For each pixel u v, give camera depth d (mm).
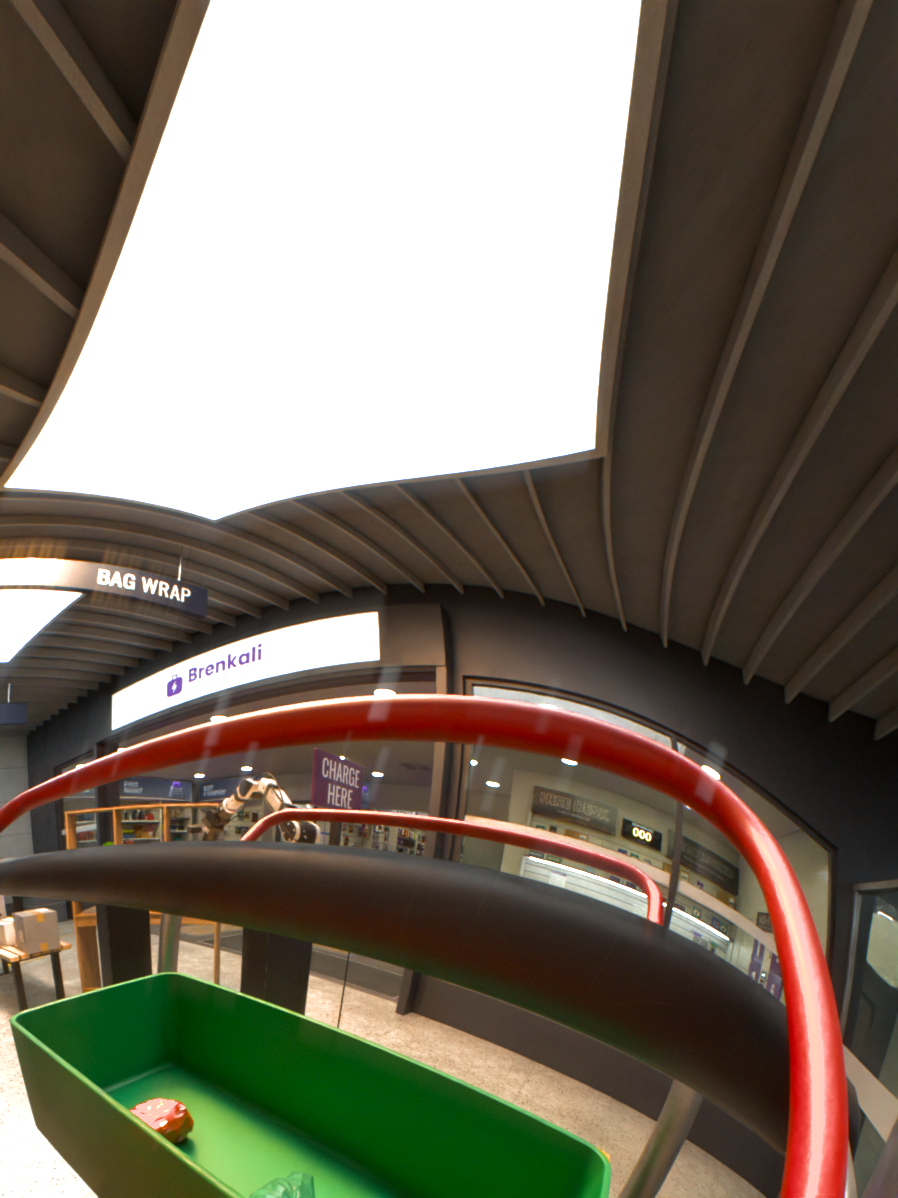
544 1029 2253
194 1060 490
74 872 182
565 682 1035
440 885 79
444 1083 277
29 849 6245
